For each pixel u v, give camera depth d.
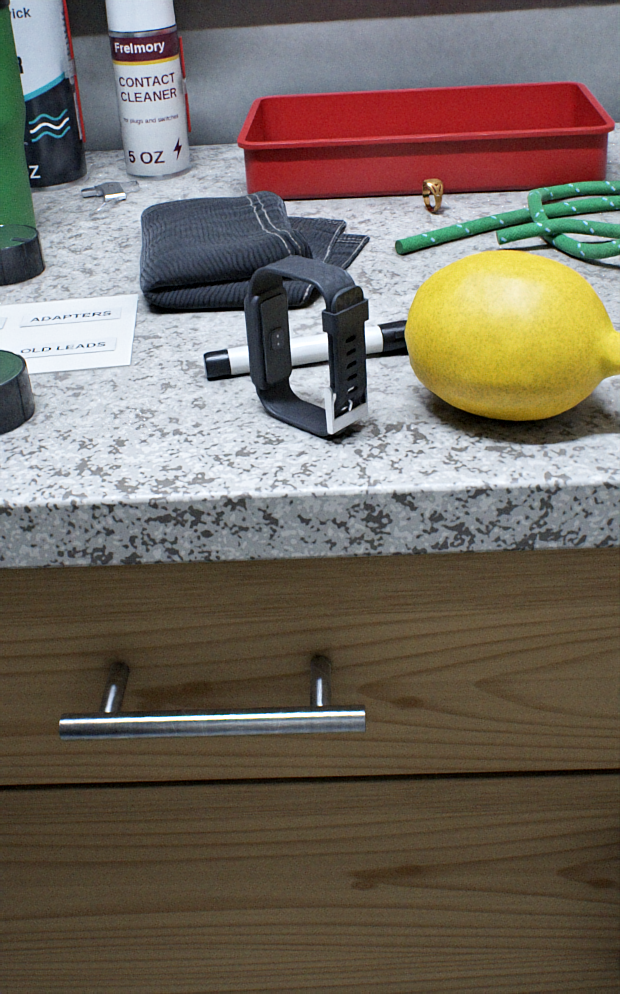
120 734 0.504
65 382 0.577
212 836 0.592
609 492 0.466
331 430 0.497
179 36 0.959
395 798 0.576
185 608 0.527
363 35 0.955
